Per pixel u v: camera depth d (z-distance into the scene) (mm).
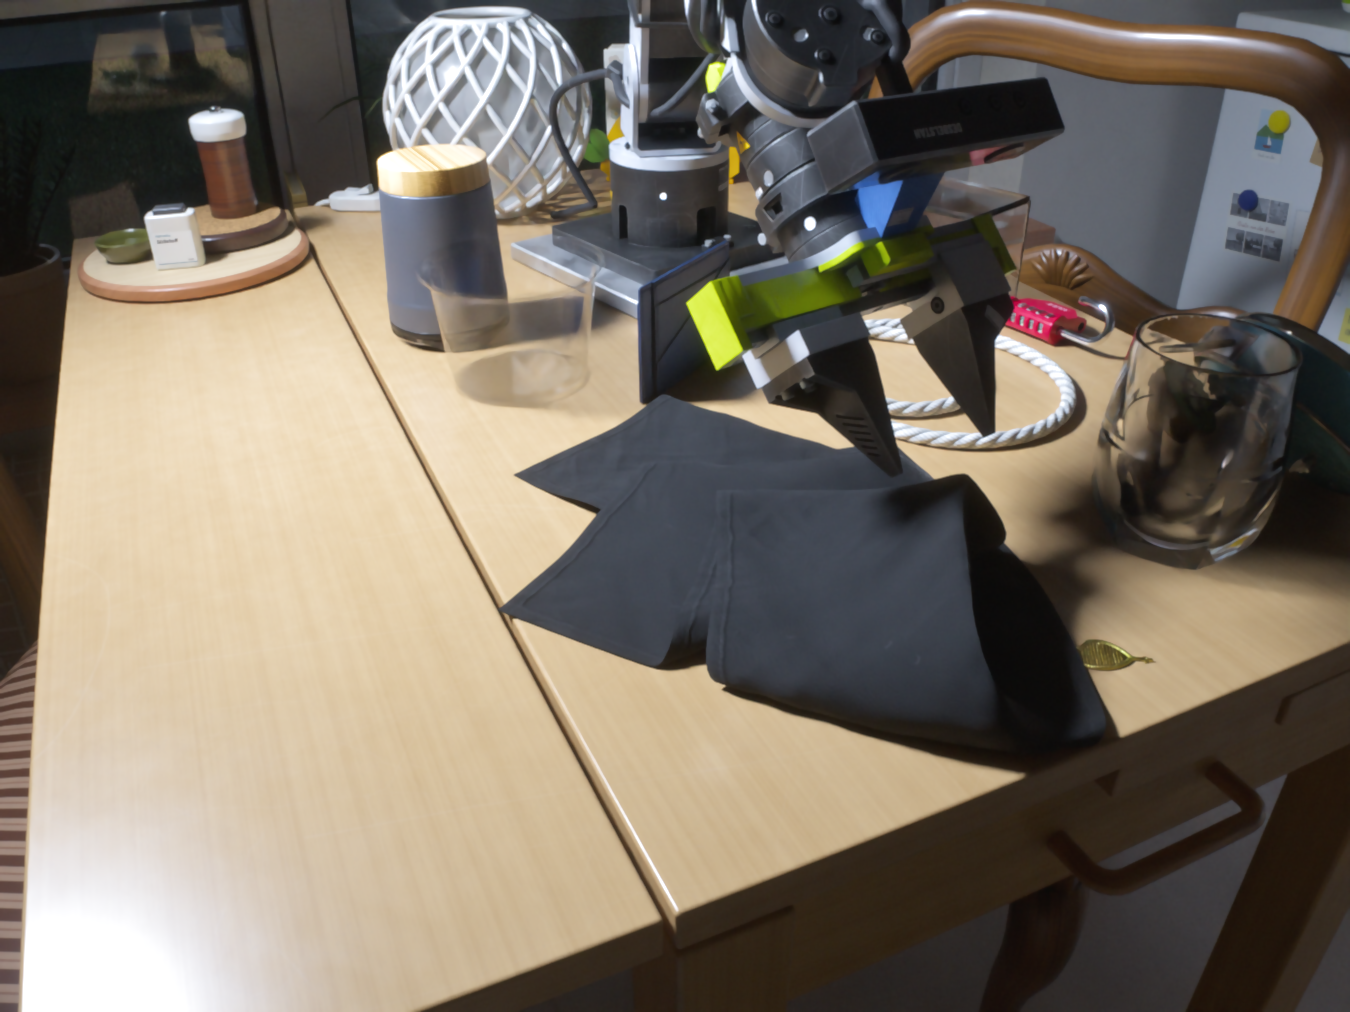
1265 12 1558
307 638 479
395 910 355
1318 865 647
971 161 457
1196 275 1745
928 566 445
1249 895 705
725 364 457
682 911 356
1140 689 446
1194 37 933
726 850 377
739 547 504
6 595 1174
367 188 1027
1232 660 461
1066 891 783
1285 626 481
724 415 639
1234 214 1651
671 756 416
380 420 659
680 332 686
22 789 722
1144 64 970
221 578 518
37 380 1171
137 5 1153
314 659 466
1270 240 1603
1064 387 674
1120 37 974
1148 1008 1116
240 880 365
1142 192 1740
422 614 493
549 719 434
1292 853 664
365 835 383
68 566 527
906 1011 1121
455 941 345
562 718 443
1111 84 1607
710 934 367
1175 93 1669
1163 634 477
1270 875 684
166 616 492
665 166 808
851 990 1143
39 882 363
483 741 424
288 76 1247
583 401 679
